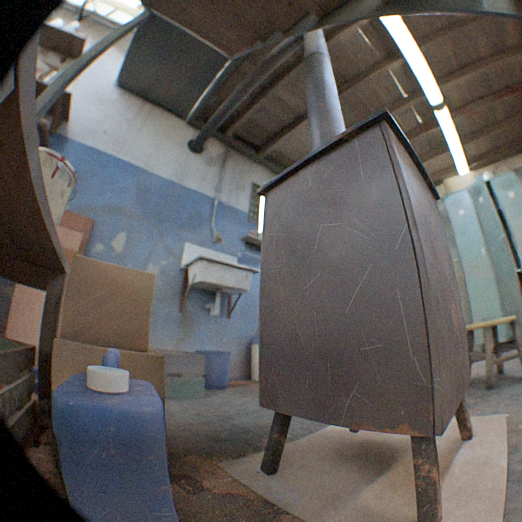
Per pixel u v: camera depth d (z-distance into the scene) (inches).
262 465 14.41
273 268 19.90
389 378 10.91
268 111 79.97
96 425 4.89
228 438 21.19
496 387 28.67
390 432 9.78
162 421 6.98
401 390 10.27
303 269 17.41
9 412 5.50
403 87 69.47
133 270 17.40
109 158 51.20
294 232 19.28
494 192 81.85
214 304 61.75
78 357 11.14
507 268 66.78
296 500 10.44
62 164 12.54
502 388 27.09
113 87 52.95
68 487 2.90
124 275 16.70
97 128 48.51
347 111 81.01
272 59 47.49
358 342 12.79
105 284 15.29
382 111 15.39
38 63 27.35
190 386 38.52
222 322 67.66
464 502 7.13
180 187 68.54
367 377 11.74
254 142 94.19
